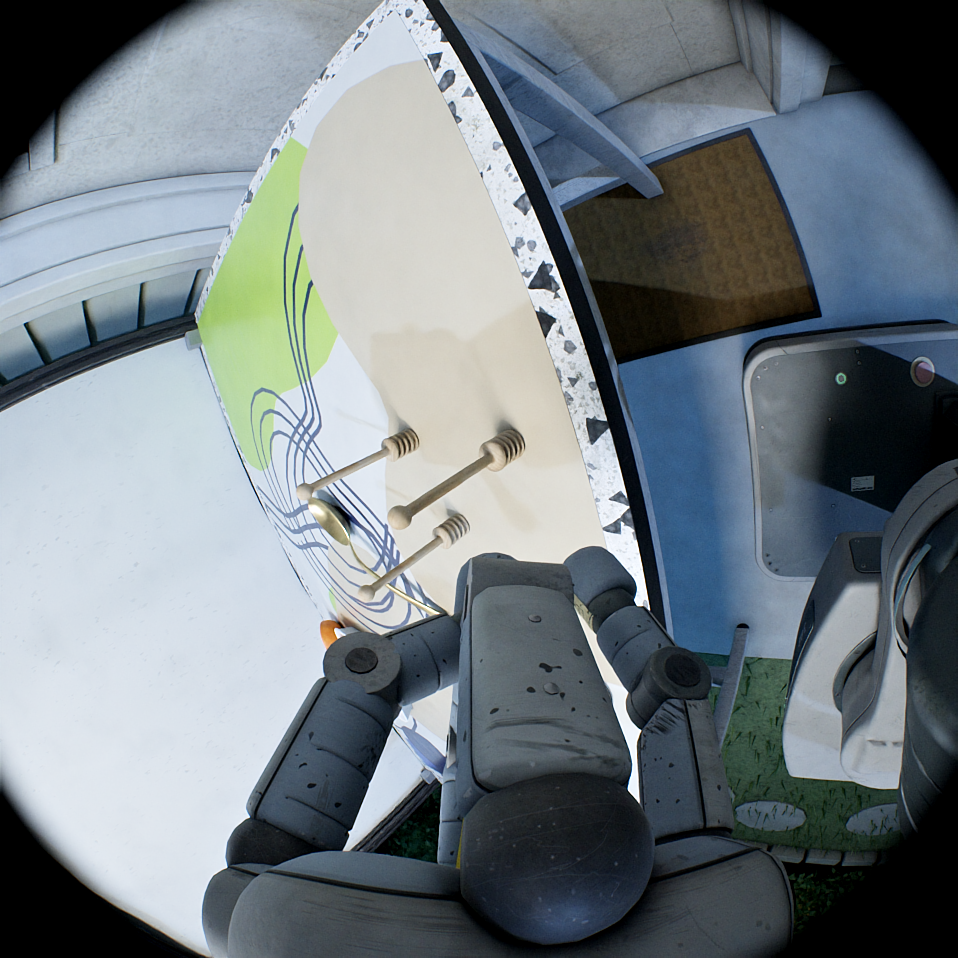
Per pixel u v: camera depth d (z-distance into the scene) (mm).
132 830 372
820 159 407
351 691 84
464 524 326
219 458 647
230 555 640
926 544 101
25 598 352
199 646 579
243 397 542
